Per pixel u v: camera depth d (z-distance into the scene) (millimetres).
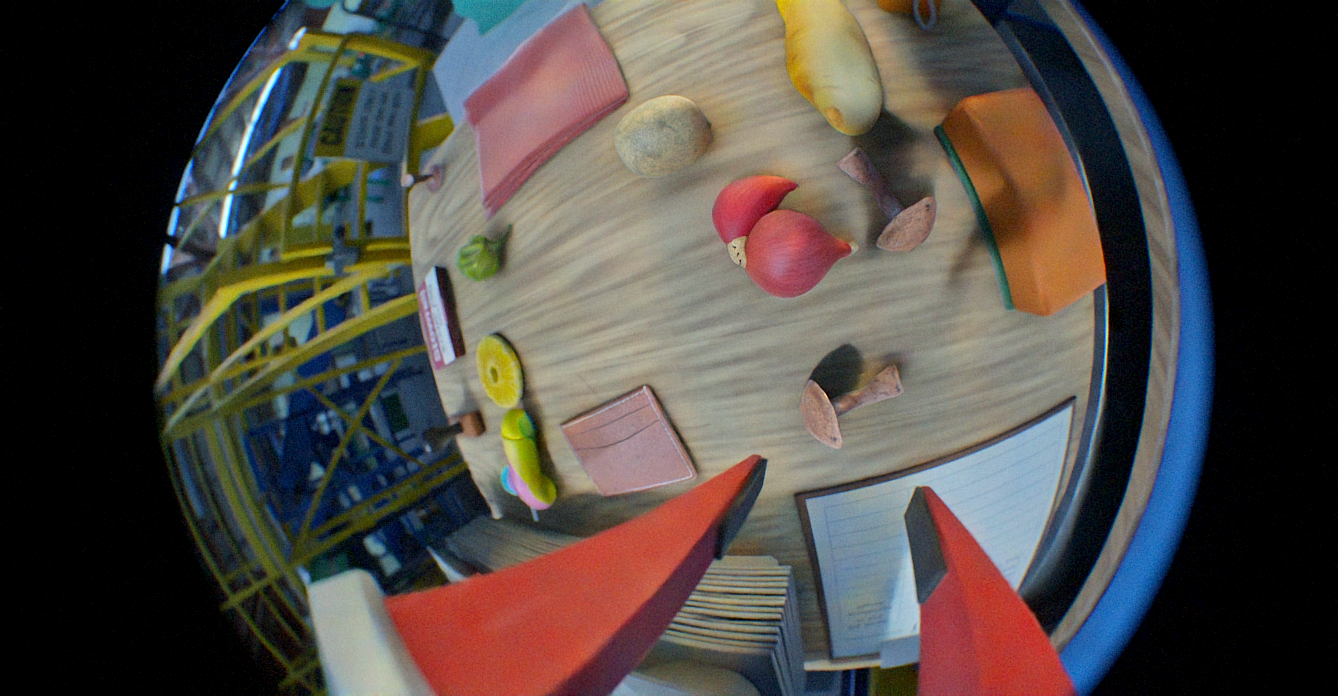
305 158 812
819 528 169
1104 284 82
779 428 169
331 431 1655
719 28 117
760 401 170
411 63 370
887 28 79
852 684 291
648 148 117
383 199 2057
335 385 1884
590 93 151
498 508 341
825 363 151
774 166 136
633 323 188
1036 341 95
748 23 110
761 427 173
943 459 130
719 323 168
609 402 207
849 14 65
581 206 182
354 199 644
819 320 148
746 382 170
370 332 2015
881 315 134
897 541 150
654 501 219
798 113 122
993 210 81
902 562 150
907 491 142
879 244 113
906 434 141
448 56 276
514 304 226
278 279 190
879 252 127
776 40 109
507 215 210
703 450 191
